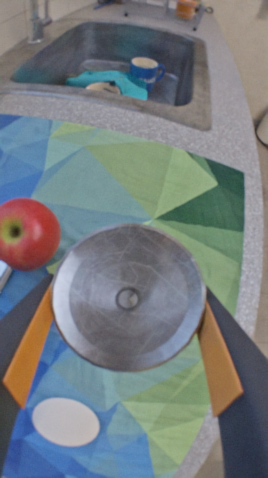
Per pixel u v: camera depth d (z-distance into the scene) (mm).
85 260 108
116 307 103
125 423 173
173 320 98
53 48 485
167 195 282
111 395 187
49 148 300
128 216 267
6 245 183
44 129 314
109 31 585
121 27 563
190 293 101
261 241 268
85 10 638
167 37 561
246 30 975
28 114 329
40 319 85
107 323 100
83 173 286
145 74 554
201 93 382
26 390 63
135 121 332
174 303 101
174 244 106
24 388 61
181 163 304
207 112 355
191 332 94
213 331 81
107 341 97
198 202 282
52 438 150
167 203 278
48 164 289
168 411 181
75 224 259
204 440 160
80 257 108
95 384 192
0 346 61
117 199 275
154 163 300
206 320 90
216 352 73
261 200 294
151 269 106
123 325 100
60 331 93
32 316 80
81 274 106
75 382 191
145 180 288
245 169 314
